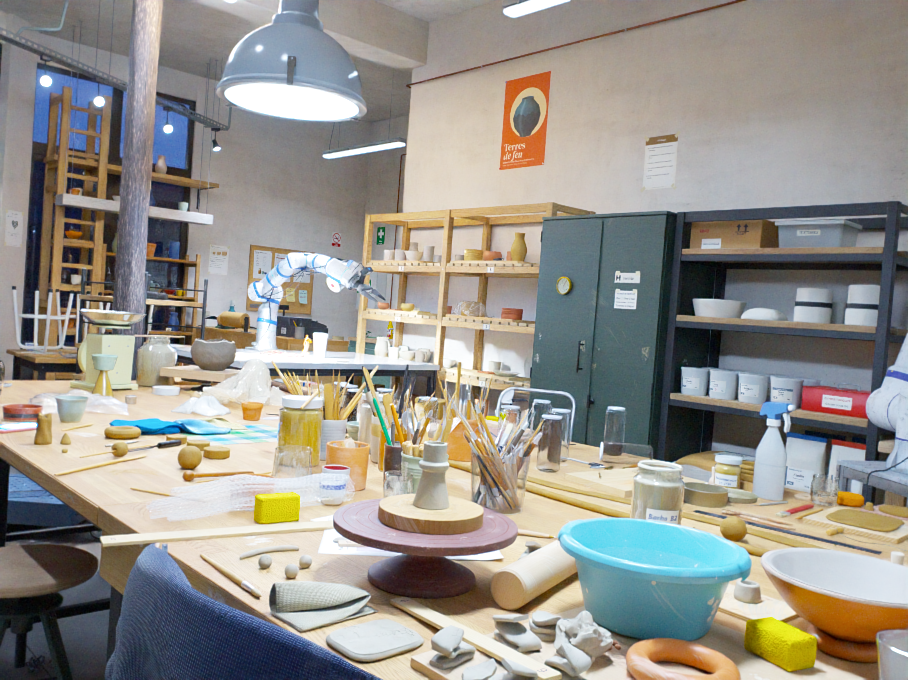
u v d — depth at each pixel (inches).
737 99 163.85
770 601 49.55
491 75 217.13
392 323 353.39
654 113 178.43
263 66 89.54
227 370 141.23
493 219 212.61
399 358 233.94
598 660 38.54
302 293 351.63
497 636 39.94
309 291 354.02
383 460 74.09
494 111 215.78
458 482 79.33
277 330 272.42
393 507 48.44
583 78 193.65
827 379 148.57
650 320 154.26
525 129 207.10
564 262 170.53
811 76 152.79
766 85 159.37
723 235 148.35
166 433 93.87
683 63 173.45
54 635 74.83
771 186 157.86
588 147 191.77
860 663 41.75
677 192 173.40
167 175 292.98
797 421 134.79
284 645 29.71
